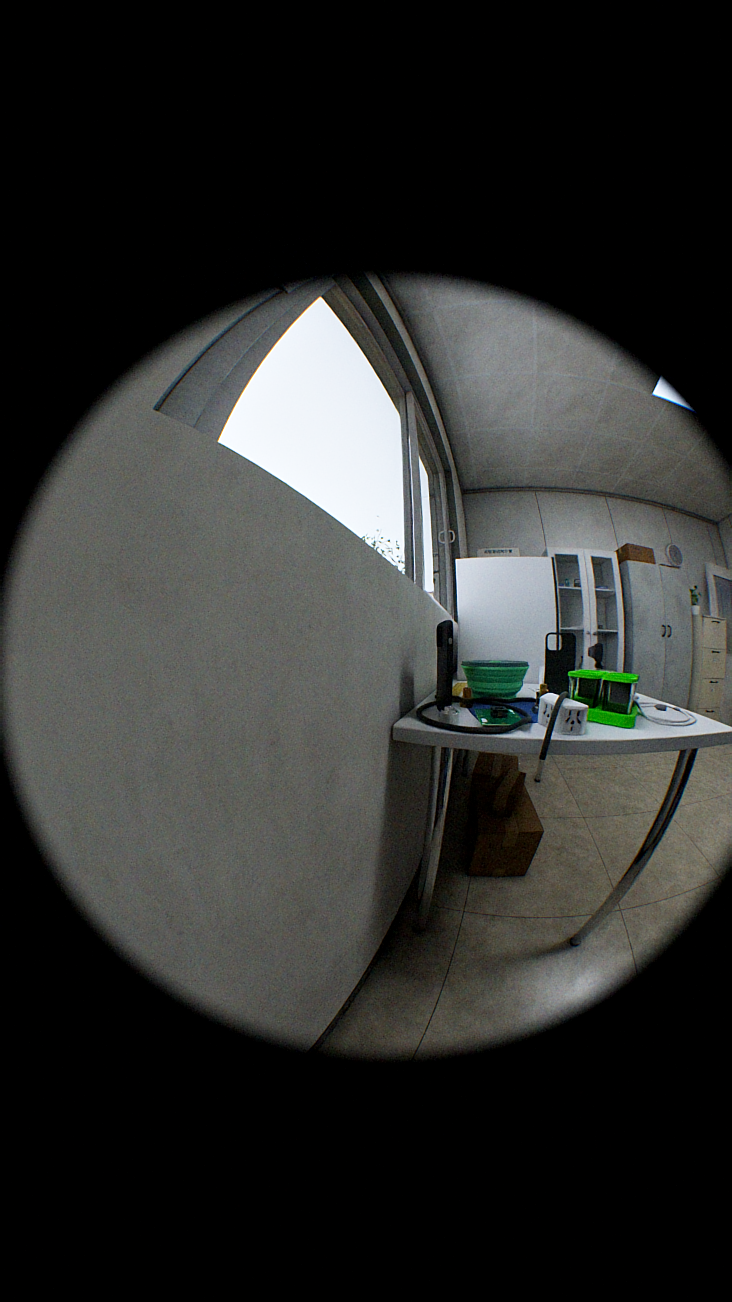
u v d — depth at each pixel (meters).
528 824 0.620
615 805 0.801
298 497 0.151
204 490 0.082
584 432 0.944
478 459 1.733
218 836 0.096
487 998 0.164
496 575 0.747
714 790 0.416
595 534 1.786
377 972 0.288
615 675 0.300
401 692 0.394
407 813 0.467
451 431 1.403
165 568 0.075
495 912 0.462
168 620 0.081
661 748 0.183
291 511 0.148
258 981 0.066
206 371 0.059
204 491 0.083
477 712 0.386
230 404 0.126
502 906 0.479
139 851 0.050
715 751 0.704
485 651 0.787
